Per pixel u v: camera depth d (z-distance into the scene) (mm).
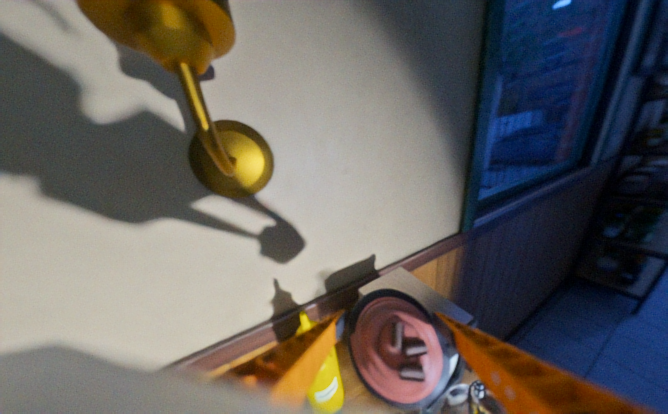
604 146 811
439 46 290
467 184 422
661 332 981
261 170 220
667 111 1202
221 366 273
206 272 238
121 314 210
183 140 190
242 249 250
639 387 799
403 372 79
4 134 137
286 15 196
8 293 163
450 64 310
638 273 1096
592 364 920
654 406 732
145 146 179
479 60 336
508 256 683
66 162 158
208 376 284
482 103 356
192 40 91
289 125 230
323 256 312
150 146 180
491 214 535
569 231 995
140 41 85
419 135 325
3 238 152
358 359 105
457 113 350
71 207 167
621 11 660
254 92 205
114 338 213
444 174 385
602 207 1127
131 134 172
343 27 223
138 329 222
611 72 738
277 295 295
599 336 1034
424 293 247
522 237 691
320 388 216
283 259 281
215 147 122
